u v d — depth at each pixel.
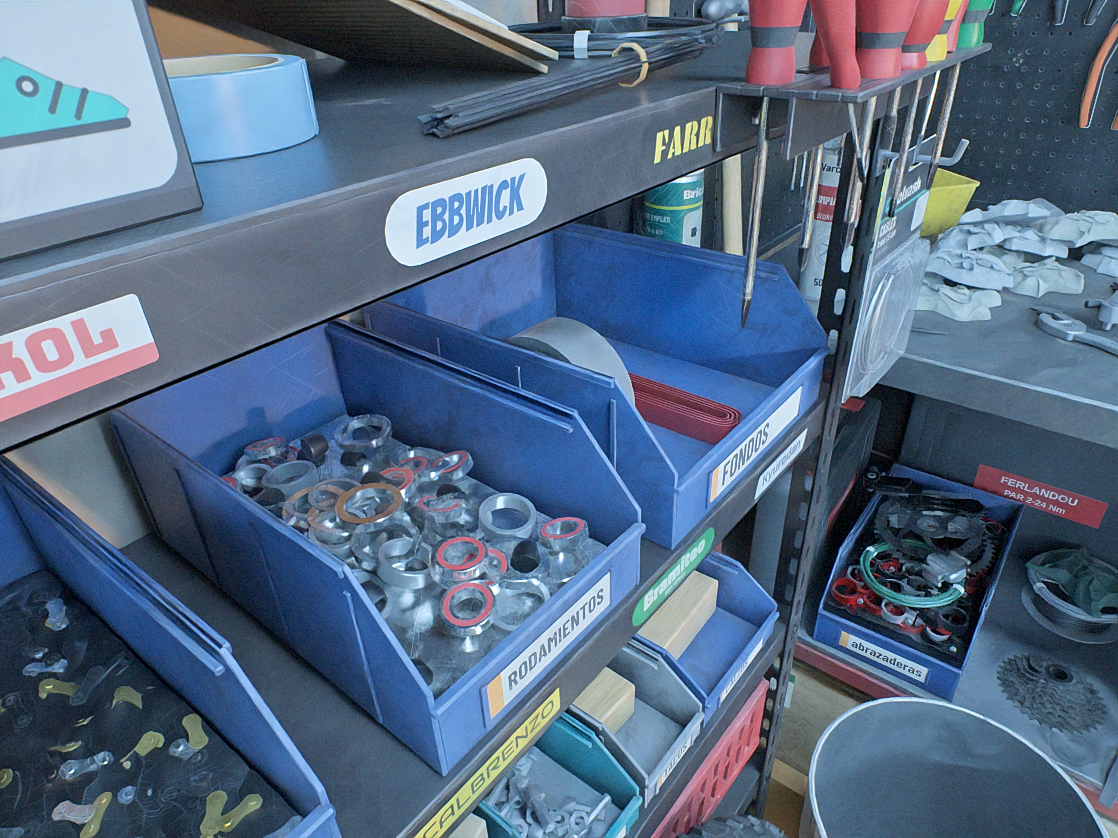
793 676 1.285
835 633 1.177
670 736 0.684
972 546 1.166
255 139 0.248
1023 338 0.912
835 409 0.660
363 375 0.565
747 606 0.789
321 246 0.210
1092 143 1.198
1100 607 1.161
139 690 0.376
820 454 0.677
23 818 0.320
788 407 0.585
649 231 0.823
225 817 0.315
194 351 0.190
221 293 0.191
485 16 0.362
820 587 1.311
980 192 1.313
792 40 0.333
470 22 0.345
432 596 0.423
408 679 0.332
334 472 0.530
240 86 0.239
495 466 0.504
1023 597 1.271
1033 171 1.251
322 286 0.214
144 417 0.480
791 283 0.609
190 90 0.232
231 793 0.328
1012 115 1.236
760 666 0.763
